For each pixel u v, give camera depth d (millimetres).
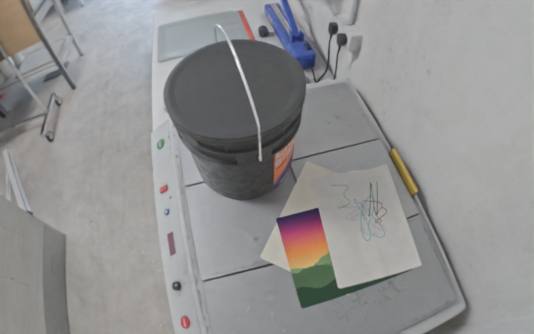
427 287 565
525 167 391
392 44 701
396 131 802
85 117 2092
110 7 3124
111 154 1900
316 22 1147
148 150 1919
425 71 608
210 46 571
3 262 917
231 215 659
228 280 580
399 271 586
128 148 1928
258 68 536
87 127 2035
